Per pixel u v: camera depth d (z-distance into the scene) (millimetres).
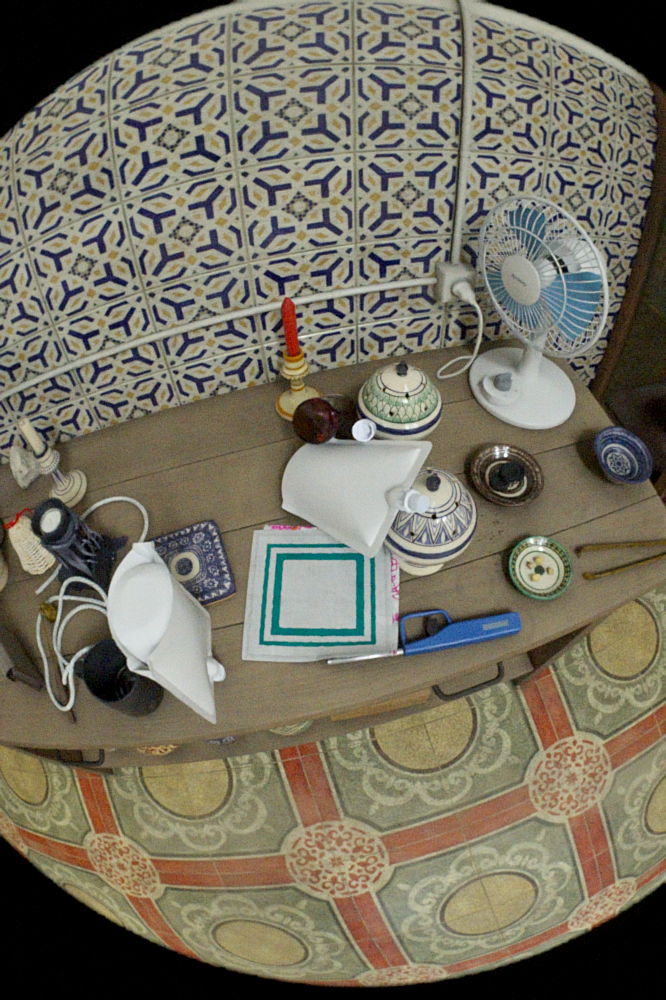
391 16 351
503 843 1068
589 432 833
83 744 519
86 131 391
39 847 857
